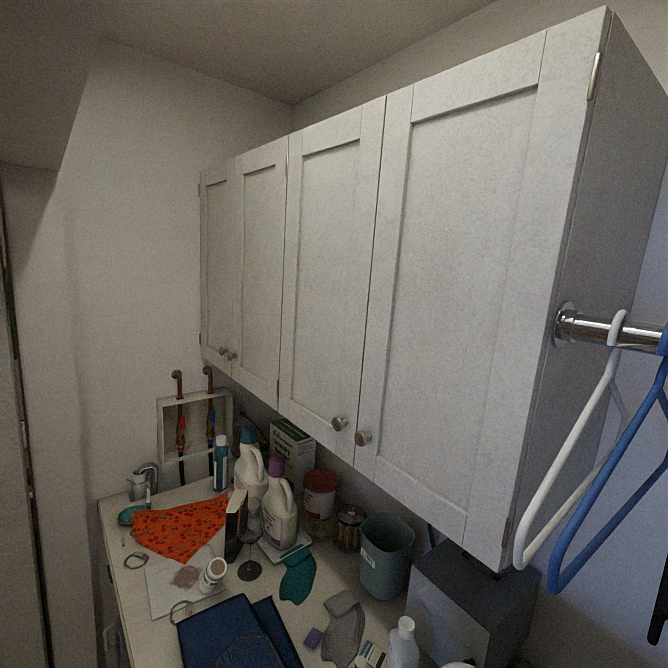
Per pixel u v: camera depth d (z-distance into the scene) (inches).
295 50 42.14
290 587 39.90
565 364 19.81
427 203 22.18
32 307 41.02
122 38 42.09
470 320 20.49
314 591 39.77
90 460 50.22
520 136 17.69
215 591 38.89
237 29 38.88
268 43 41.10
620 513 16.24
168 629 34.81
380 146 24.43
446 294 21.60
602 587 29.00
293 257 33.85
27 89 18.15
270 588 39.78
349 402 28.95
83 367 47.48
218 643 32.26
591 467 28.33
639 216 22.85
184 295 53.63
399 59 40.89
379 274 25.35
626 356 26.72
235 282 44.50
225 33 39.75
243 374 44.63
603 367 24.70
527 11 30.25
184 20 37.95
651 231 25.12
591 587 29.61
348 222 27.96
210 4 35.19
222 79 50.58
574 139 15.68
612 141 17.58
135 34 41.10
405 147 22.80
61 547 47.82
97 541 52.96
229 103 52.16
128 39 42.21
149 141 47.00
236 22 37.70
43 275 41.06
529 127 17.35
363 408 27.69
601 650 29.37
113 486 52.81
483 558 20.59
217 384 59.78
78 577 49.90
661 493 25.72
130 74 44.37
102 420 50.15
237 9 35.65
